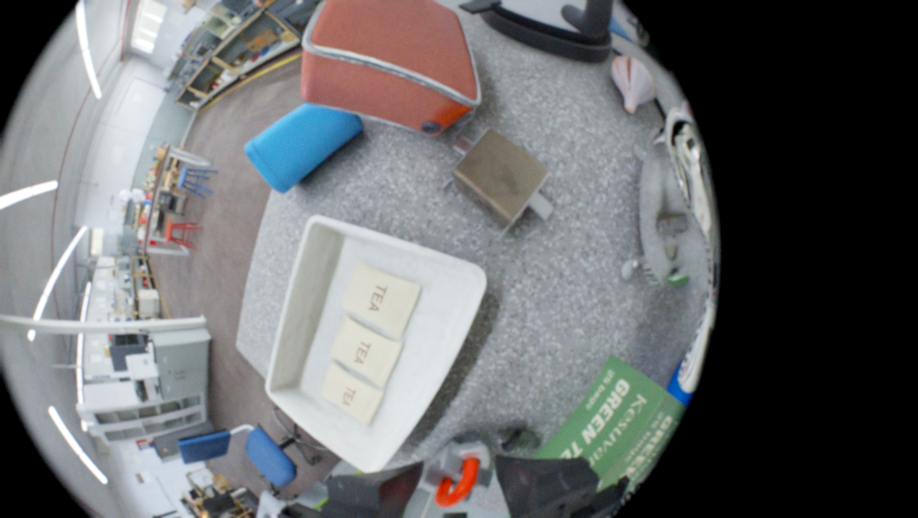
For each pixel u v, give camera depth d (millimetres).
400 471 83
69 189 1837
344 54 81
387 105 121
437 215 151
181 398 1856
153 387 1489
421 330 146
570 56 73
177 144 4069
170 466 2253
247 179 1936
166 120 3531
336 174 202
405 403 144
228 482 2235
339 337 176
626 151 61
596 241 86
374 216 178
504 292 122
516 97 117
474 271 105
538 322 106
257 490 1710
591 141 83
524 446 84
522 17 76
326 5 77
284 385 196
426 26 93
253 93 2259
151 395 1458
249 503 1109
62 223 1762
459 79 97
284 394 185
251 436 993
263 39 2044
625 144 61
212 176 2491
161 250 2299
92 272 4928
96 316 2551
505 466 66
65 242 1991
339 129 163
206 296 2239
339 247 188
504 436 92
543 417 88
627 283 66
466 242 139
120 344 2368
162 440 1475
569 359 88
